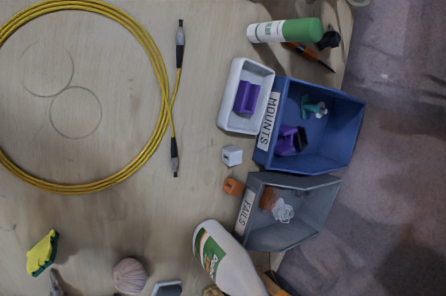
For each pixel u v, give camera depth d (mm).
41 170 181
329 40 309
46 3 133
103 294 273
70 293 241
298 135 352
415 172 312
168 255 315
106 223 241
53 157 184
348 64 413
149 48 199
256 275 253
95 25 165
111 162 221
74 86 175
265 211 407
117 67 191
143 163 239
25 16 127
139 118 222
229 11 230
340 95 315
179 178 277
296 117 358
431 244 277
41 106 164
